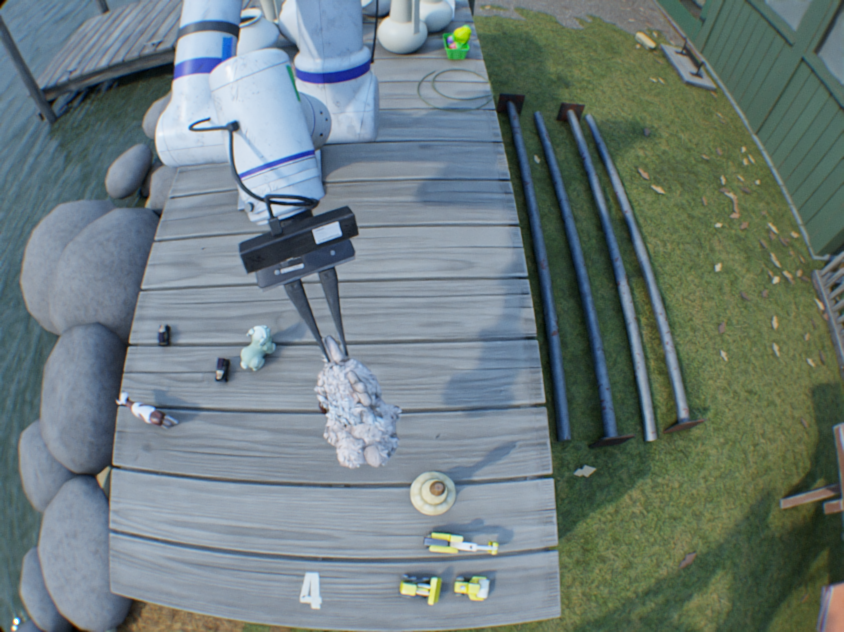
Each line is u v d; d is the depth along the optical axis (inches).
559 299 62.97
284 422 33.74
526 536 30.49
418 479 31.87
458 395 35.08
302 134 18.72
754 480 51.41
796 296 65.03
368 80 33.90
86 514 43.89
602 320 61.76
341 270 39.49
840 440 37.03
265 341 34.29
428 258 40.20
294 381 35.17
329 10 27.43
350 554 29.68
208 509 30.41
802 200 71.92
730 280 65.65
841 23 45.04
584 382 57.86
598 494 51.57
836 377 58.19
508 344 36.97
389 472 32.44
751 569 45.63
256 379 35.11
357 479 32.13
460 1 62.07
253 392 34.64
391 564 29.49
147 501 30.17
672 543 48.36
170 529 29.40
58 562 39.49
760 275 66.48
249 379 35.08
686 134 81.10
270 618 27.10
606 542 48.89
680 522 49.54
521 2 102.40
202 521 29.95
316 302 38.10
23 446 51.68
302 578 28.68
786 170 75.72
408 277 39.44
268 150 17.80
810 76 60.13
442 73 52.17
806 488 50.16
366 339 36.86
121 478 30.73
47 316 63.73
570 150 75.95
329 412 22.70
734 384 57.82
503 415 34.47
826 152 61.57
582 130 78.64
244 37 46.93
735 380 58.09
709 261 67.05
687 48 91.25
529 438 33.72
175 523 29.65
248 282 38.88
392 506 31.34
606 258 66.23
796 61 62.33
